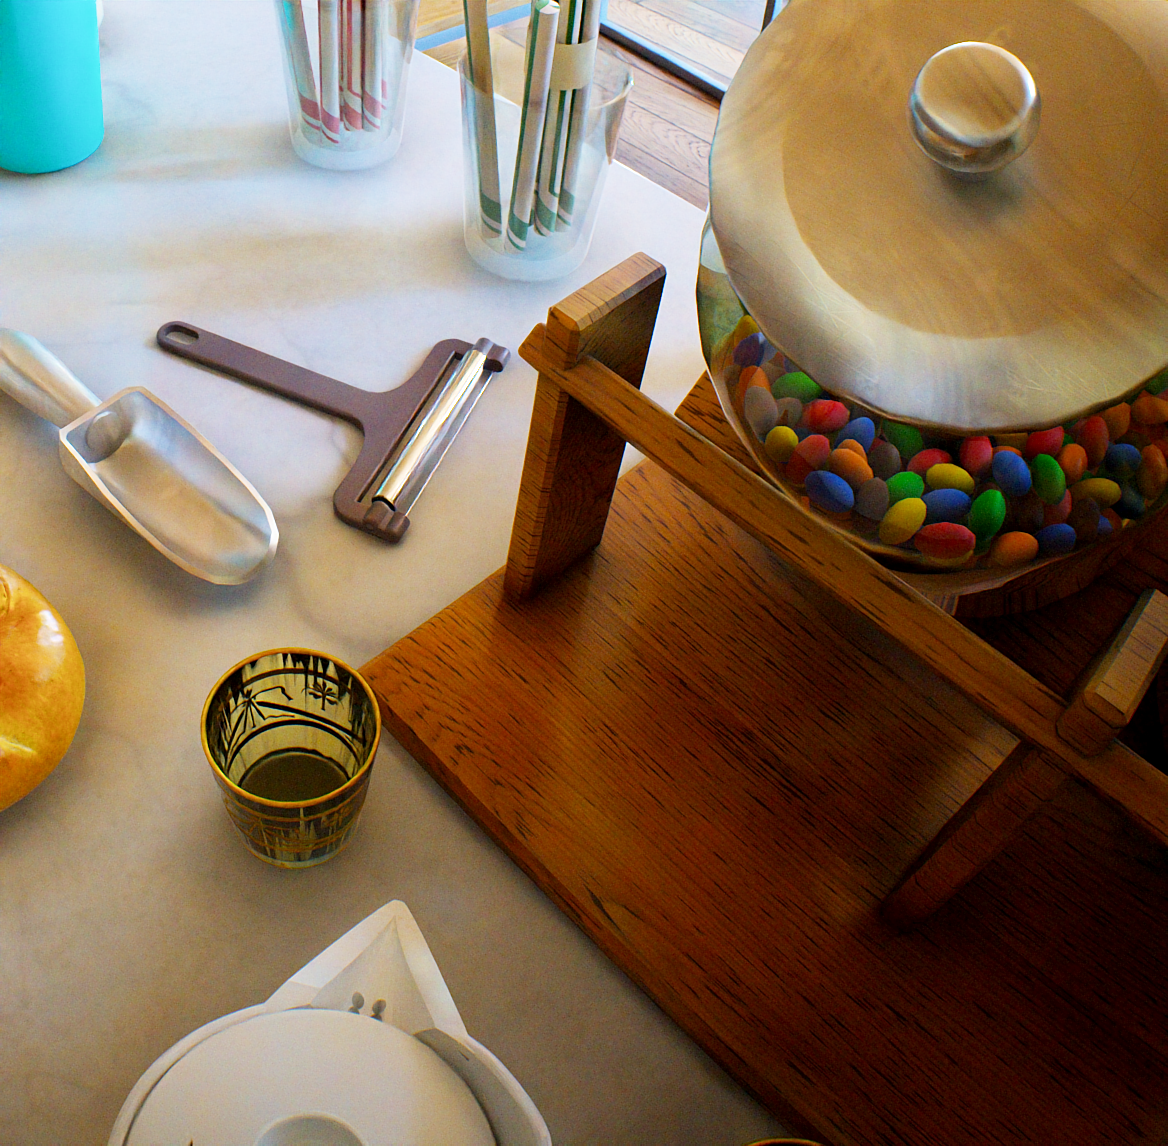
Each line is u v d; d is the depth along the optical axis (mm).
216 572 389
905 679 334
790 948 268
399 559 406
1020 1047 232
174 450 440
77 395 445
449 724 338
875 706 327
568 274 534
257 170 615
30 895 306
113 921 300
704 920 278
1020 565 251
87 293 537
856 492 262
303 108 614
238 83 692
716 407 412
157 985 283
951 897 271
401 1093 211
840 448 271
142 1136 206
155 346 505
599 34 2626
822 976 260
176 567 407
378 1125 204
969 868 234
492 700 344
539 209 533
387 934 257
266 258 553
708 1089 248
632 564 384
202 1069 218
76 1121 251
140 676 370
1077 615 312
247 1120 206
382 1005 239
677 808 308
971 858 233
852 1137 222
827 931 270
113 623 388
